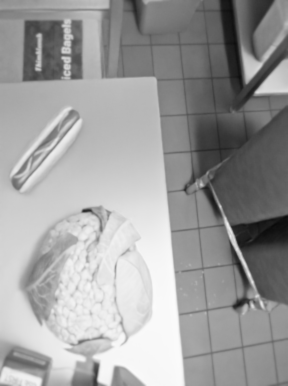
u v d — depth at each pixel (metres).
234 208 1.279
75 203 0.567
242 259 1.312
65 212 0.562
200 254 1.512
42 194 0.561
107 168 0.585
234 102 1.578
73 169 0.575
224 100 1.644
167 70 1.618
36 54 1.220
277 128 0.855
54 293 0.420
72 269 0.426
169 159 1.554
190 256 1.504
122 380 0.185
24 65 1.207
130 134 0.600
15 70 1.301
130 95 0.611
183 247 1.505
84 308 0.425
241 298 1.513
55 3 0.673
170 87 1.608
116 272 0.433
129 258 0.444
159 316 0.562
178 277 1.481
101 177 0.581
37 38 1.230
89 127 0.590
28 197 0.556
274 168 0.923
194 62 1.648
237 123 1.637
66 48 1.242
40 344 0.527
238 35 1.494
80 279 0.424
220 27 1.700
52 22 1.248
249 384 1.463
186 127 1.591
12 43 1.315
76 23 1.263
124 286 0.431
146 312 0.467
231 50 1.691
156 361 0.551
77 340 0.450
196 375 1.433
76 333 0.434
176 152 1.565
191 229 1.523
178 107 1.599
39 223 0.553
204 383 1.433
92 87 0.602
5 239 0.541
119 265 0.436
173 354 0.557
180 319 1.456
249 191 1.110
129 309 0.442
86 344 0.434
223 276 1.515
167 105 1.592
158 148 0.605
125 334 0.451
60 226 0.479
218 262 1.520
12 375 0.444
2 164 0.557
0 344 0.518
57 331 0.446
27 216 0.552
